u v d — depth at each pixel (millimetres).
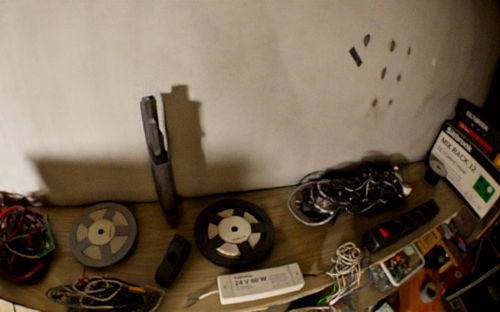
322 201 516
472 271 1217
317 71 436
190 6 304
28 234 316
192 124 438
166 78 368
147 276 373
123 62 326
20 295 229
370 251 454
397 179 551
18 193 389
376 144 638
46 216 416
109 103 360
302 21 364
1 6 156
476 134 544
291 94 455
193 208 531
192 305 343
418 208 524
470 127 587
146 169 471
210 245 439
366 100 518
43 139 346
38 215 383
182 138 450
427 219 494
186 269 402
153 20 301
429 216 498
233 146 497
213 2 310
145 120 343
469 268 1231
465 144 590
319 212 524
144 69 346
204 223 498
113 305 264
